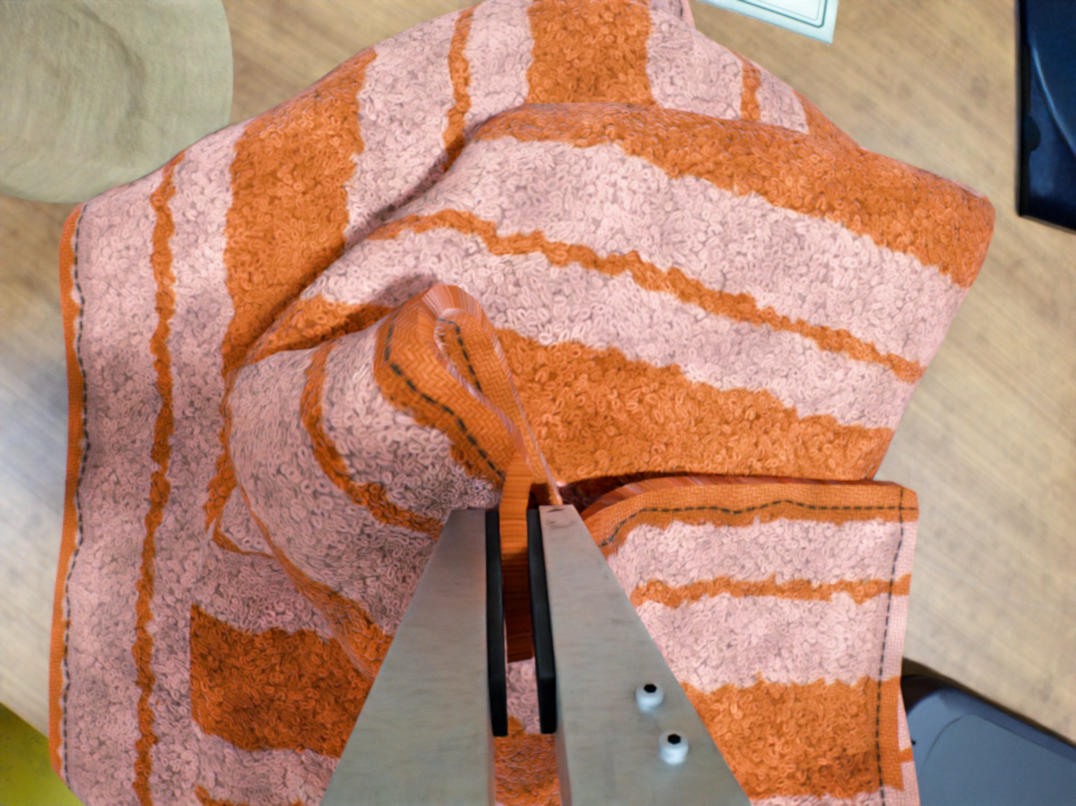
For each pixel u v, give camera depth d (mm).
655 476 153
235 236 162
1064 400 199
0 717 417
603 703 86
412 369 107
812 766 155
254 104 181
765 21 192
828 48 194
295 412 117
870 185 151
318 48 183
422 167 164
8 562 174
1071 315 199
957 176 197
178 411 170
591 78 160
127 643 169
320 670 159
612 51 158
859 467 163
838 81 194
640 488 143
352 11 183
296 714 157
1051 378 198
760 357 152
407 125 163
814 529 159
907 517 163
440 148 165
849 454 162
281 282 164
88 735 166
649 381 148
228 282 164
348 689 160
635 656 93
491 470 116
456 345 126
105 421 170
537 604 105
